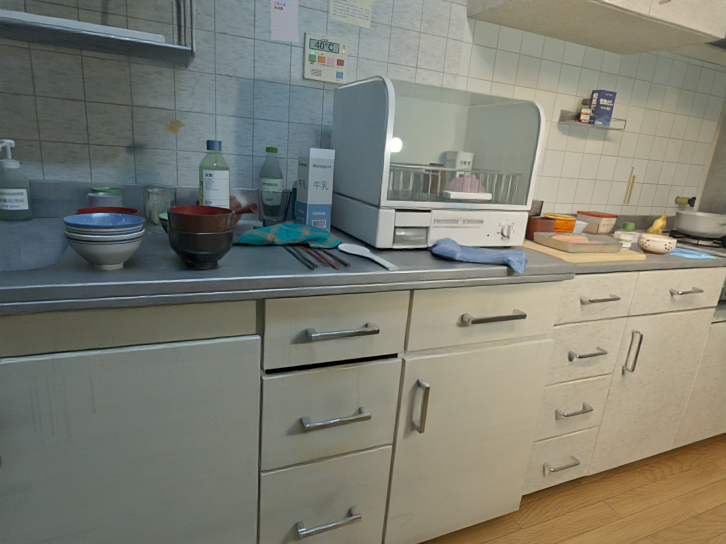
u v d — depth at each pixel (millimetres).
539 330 1120
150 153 1170
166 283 707
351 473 999
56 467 733
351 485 1009
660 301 1343
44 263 1047
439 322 982
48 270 706
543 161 1717
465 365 1045
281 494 937
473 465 1156
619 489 1536
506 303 1048
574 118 1716
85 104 1085
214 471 854
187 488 840
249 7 1169
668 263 1305
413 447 1050
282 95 1263
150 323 748
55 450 725
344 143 1165
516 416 1171
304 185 1149
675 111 1938
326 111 1325
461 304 993
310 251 955
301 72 1266
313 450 939
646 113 1870
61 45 1010
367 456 1005
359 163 1085
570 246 1219
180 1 1105
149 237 984
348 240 1131
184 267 783
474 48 1467
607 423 1409
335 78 1297
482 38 1469
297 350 858
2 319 660
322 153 1128
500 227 1155
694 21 1355
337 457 974
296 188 1269
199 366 784
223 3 1143
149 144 1163
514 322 1077
